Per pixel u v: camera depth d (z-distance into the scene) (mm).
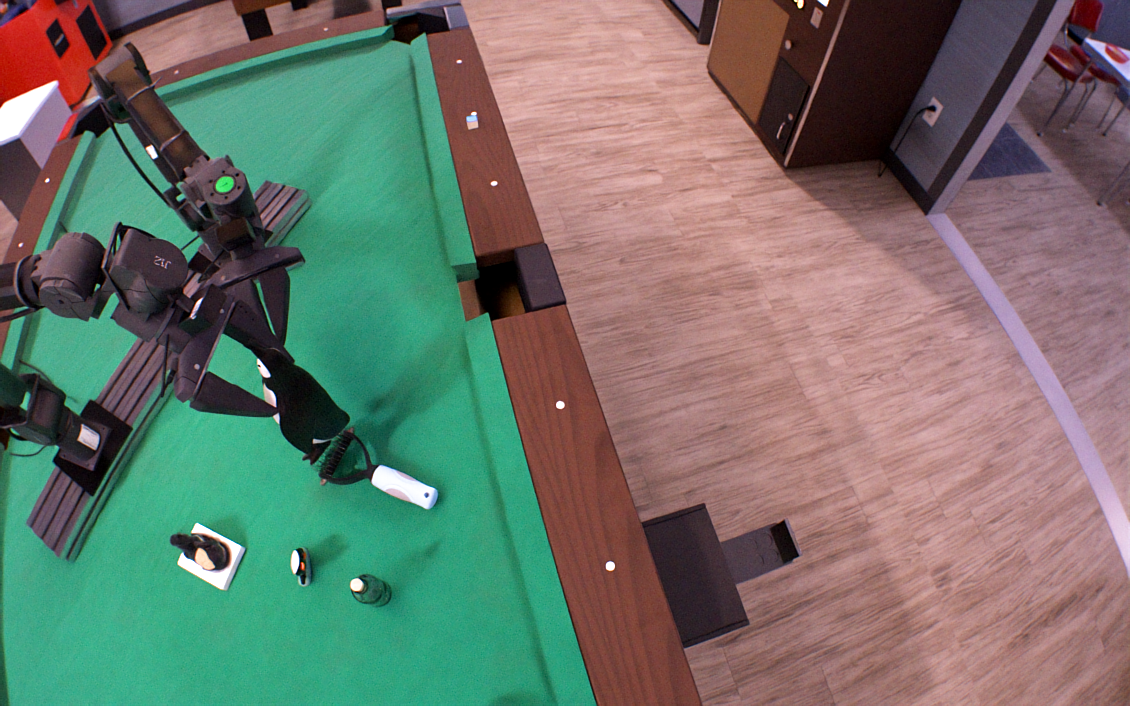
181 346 519
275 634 668
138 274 432
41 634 604
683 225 2114
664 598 688
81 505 693
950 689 1249
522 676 664
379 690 642
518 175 1084
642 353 1811
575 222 2100
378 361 902
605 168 2269
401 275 996
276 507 764
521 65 2681
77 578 666
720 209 2170
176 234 1045
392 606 703
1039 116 2898
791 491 1578
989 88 1696
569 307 1895
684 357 1808
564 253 2018
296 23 2996
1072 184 2524
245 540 734
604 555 716
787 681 1293
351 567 727
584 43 2822
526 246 991
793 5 1875
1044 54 1477
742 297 1944
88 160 1198
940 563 1452
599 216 2121
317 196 1102
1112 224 2377
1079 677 1210
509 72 2643
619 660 645
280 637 666
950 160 2004
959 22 1715
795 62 1987
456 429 846
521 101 2507
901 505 1553
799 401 1736
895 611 1383
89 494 699
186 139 663
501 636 691
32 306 422
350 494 783
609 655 648
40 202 1060
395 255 1020
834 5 1663
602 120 2445
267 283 665
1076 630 1297
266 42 1400
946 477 1600
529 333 893
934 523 1520
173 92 1299
